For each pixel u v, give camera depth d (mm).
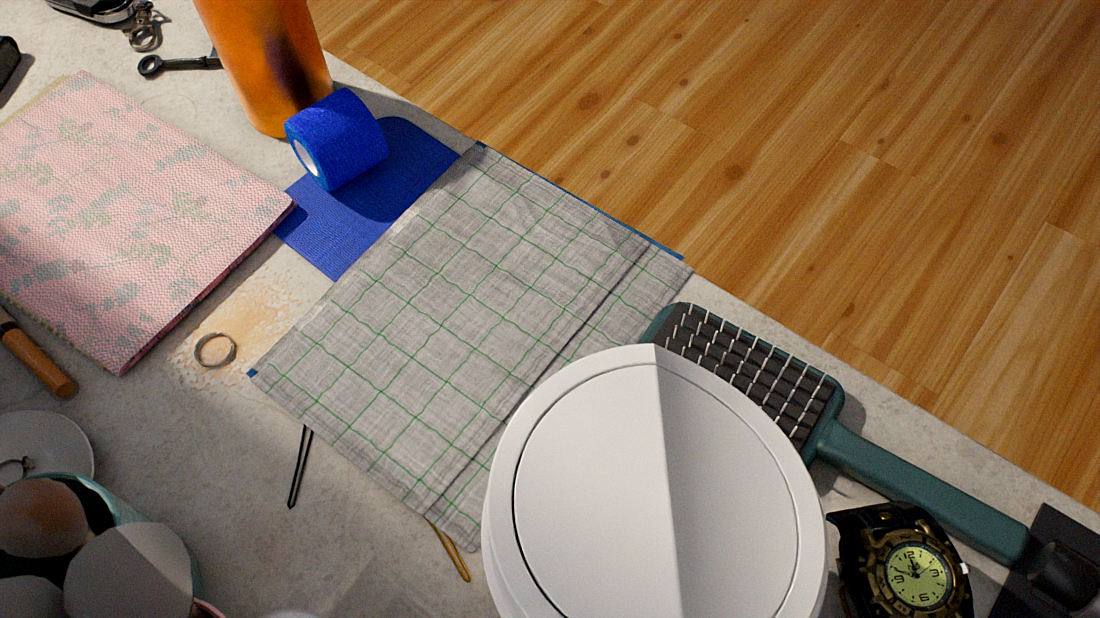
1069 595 411
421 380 519
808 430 481
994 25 1757
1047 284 1432
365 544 473
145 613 290
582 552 299
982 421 1308
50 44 689
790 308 1420
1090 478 1258
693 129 1632
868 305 1420
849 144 1602
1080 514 472
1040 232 1487
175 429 512
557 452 319
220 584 463
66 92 643
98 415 518
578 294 546
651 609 289
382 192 599
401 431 502
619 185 1565
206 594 461
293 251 577
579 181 1573
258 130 632
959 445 494
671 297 549
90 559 293
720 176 1570
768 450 344
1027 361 1359
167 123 624
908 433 499
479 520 476
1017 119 1623
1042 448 1283
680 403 336
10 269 559
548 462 317
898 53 1723
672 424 328
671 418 329
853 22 1773
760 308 1422
